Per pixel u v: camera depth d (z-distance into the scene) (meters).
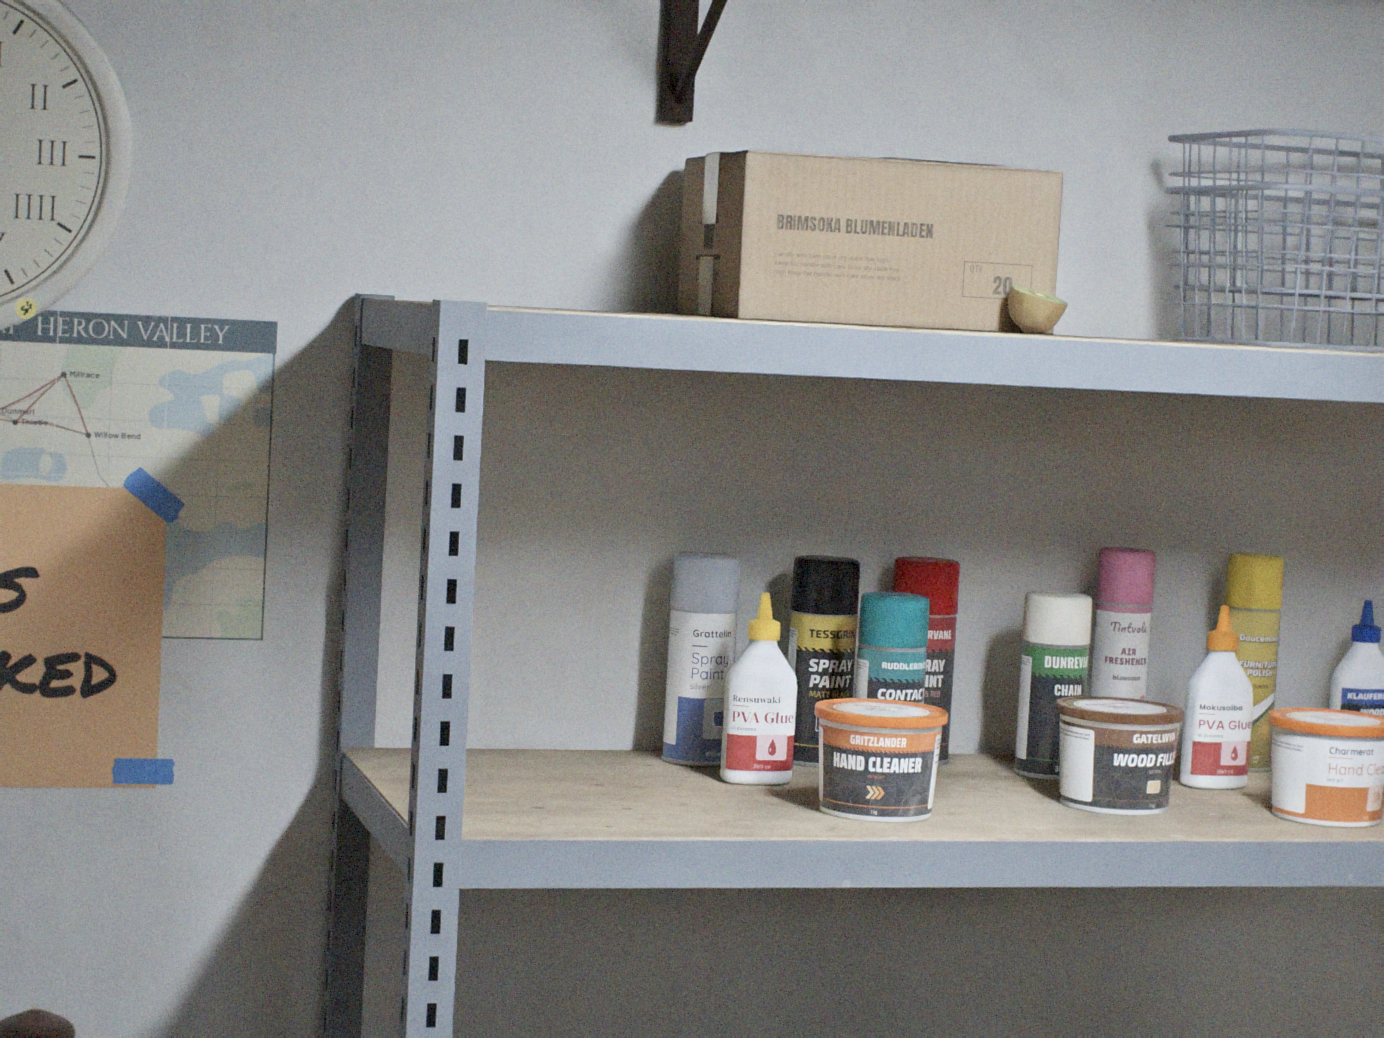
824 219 2.551
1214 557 2.952
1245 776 2.758
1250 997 3.005
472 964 2.781
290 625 2.706
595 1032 2.819
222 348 2.667
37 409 2.627
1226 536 2.953
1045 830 2.476
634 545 2.788
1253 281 2.937
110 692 2.666
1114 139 2.884
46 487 2.635
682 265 2.731
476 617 2.753
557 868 2.326
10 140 2.573
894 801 2.469
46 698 2.651
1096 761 2.573
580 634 2.781
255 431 2.681
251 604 2.694
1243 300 2.692
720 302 2.594
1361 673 2.874
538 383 2.749
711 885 2.362
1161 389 2.430
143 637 2.670
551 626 2.773
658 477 2.789
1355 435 2.982
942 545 2.872
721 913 2.843
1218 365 2.442
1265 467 2.958
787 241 2.544
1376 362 2.481
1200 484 2.941
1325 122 2.943
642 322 2.306
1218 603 2.957
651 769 2.686
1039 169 2.600
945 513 2.870
